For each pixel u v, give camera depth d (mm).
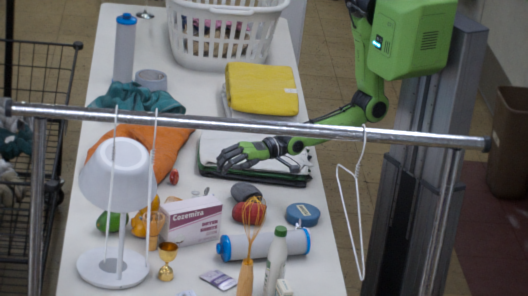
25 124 4794
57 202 5296
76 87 6429
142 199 3155
